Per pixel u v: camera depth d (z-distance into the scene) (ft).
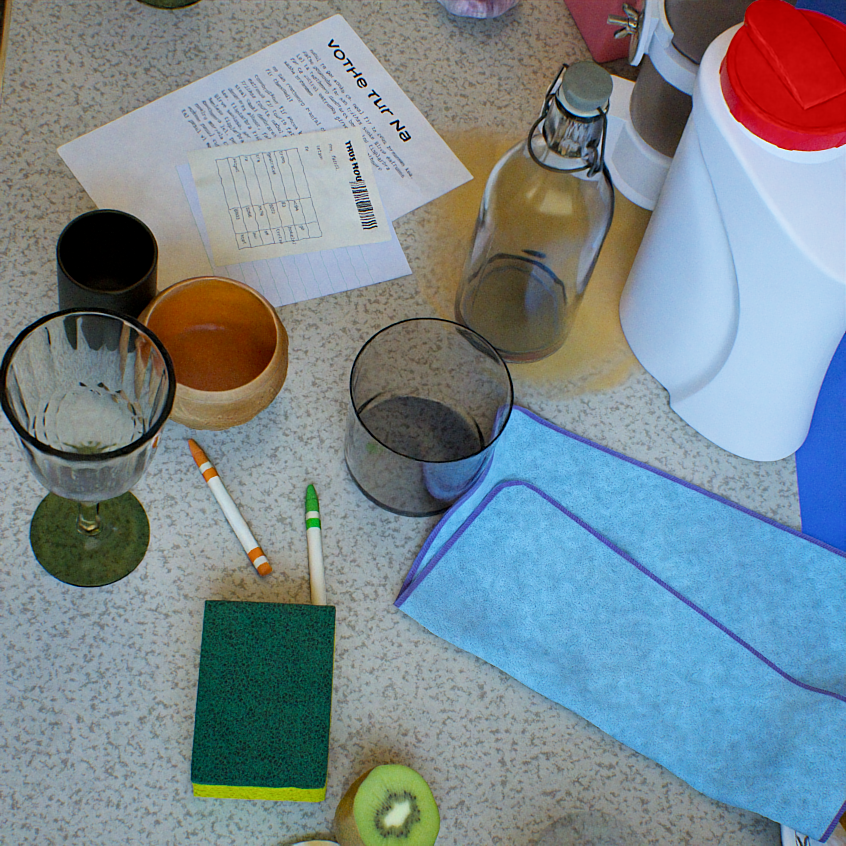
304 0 4.479
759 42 3.503
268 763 3.579
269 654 3.665
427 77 4.428
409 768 3.629
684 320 3.931
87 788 3.631
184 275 4.126
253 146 4.283
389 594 3.873
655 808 3.750
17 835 3.578
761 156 3.501
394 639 3.834
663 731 3.797
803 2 4.656
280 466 3.964
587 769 3.767
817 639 3.937
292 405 4.027
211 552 3.865
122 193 4.195
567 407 4.105
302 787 3.574
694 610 3.927
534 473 4.021
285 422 4.009
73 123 4.258
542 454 4.043
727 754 3.798
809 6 4.653
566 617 3.886
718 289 3.792
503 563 3.919
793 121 3.458
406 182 4.294
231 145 4.278
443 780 3.722
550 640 3.858
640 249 4.040
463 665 3.828
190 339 4.035
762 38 3.498
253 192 4.231
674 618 3.914
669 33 3.946
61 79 4.304
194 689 3.739
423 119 4.373
